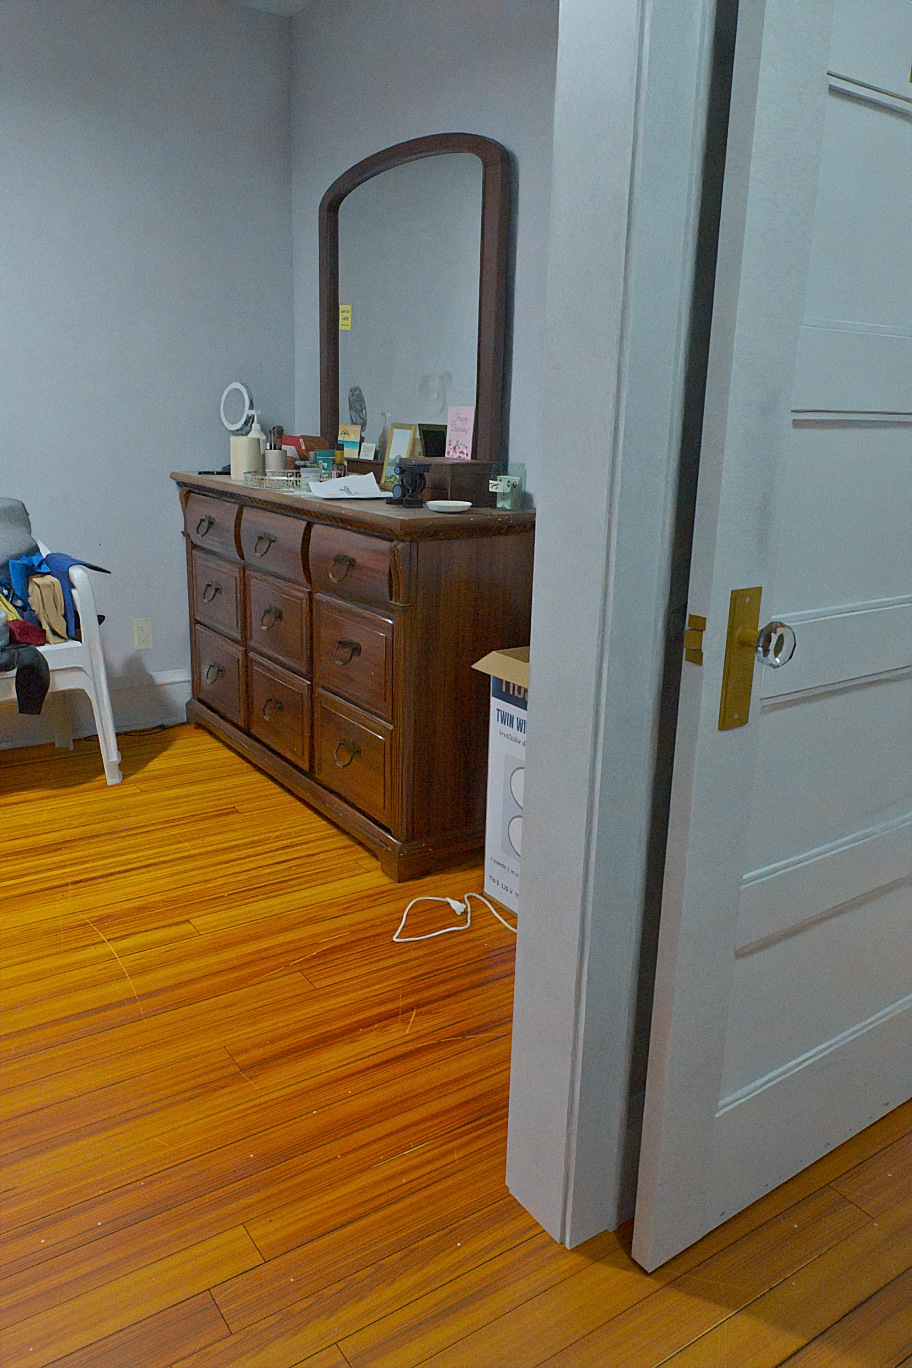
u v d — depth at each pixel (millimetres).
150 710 3795
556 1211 1512
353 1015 2063
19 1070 1869
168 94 3359
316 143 3472
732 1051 1474
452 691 2608
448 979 2201
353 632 2705
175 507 3686
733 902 1372
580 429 1256
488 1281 1449
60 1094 1809
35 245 3243
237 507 3250
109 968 2207
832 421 1281
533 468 2730
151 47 3299
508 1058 1942
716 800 1298
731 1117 1493
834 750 1454
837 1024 1640
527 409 2720
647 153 1129
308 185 3554
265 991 2138
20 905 2466
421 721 2575
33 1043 1948
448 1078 1880
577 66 1182
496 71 2652
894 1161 1702
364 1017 2058
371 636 2627
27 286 3257
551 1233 1530
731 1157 1518
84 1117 1753
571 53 1188
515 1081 1560
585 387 1239
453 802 2694
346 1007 2090
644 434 1221
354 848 2827
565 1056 1445
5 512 3139
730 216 1111
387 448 3122
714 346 1151
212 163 3486
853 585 1389
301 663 3007
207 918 2429
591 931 1373
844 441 1305
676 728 1402
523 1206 1585
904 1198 1623
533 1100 1525
